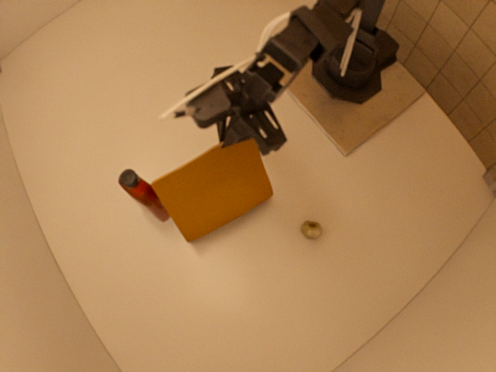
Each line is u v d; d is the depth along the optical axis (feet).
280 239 2.546
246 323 2.357
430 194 2.656
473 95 3.607
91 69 3.034
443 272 2.330
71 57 3.096
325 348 2.295
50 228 2.554
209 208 2.170
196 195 2.048
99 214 2.596
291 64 1.317
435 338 1.522
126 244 2.526
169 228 2.568
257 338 2.323
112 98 2.923
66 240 2.526
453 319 1.535
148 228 2.566
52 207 2.609
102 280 2.437
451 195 2.654
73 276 2.439
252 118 1.619
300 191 2.661
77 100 2.925
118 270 2.464
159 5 3.295
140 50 3.092
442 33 3.469
